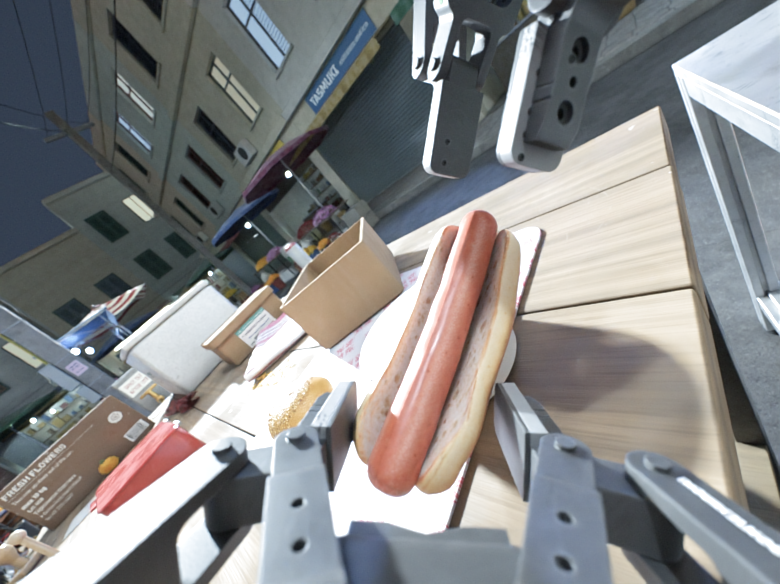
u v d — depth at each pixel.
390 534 0.059
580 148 0.372
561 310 0.203
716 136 0.567
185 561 0.072
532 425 0.092
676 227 0.191
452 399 0.126
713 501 0.062
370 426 0.119
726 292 0.901
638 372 0.144
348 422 0.116
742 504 0.105
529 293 0.236
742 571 0.051
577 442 0.082
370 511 0.181
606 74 3.258
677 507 0.061
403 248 0.558
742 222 0.636
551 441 0.083
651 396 0.133
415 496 0.169
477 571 0.051
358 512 0.186
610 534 0.073
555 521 0.053
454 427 0.112
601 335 0.170
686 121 1.675
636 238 0.206
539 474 0.065
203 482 0.071
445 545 0.056
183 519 0.065
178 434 0.419
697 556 0.094
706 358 0.131
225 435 0.448
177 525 0.064
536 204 0.339
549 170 0.102
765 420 0.661
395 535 0.059
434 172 0.141
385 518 0.171
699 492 0.065
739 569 0.051
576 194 0.299
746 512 0.059
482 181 3.392
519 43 0.092
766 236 0.944
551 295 0.219
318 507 0.057
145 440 0.490
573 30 0.083
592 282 0.203
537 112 0.090
